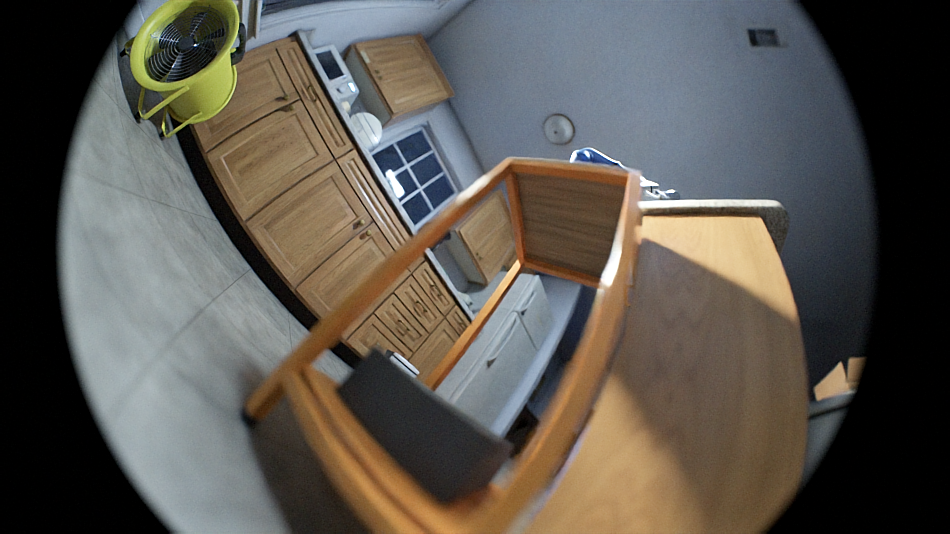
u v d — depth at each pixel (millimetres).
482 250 2339
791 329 116
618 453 185
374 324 1290
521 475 121
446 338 1686
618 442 197
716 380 172
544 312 2392
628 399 237
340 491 204
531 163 537
